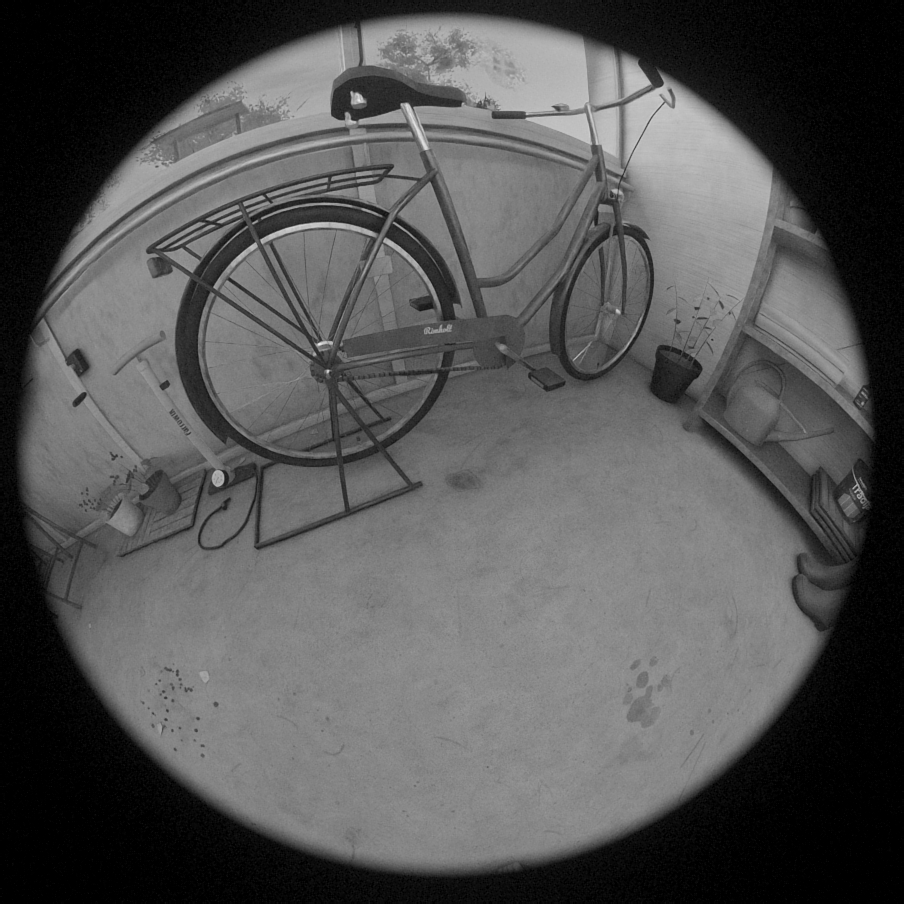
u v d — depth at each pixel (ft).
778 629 0.722
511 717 1.032
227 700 0.953
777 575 1.051
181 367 1.226
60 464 1.107
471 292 1.902
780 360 1.475
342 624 1.533
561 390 3.329
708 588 1.296
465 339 1.994
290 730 0.910
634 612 1.369
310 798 0.537
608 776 0.571
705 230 1.684
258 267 1.778
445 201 1.305
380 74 0.436
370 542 2.017
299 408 3.014
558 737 0.877
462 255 1.641
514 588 1.671
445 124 1.368
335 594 1.699
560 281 2.094
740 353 2.040
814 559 0.875
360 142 1.204
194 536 2.014
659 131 1.180
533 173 2.057
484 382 3.566
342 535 2.070
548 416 2.961
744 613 1.007
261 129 0.903
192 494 2.355
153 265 0.677
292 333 2.397
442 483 2.403
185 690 0.880
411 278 2.584
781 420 1.659
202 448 2.125
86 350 0.985
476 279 1.821
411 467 2.569
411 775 0.769
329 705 1.096
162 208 0.749
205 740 0.624
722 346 2.280
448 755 0.876
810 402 1.170
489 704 1.114
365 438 2.928
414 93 0.670
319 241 1.903
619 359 3.448
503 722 1.014
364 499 2.330
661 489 2.068
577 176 2.173
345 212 1.127
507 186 2.126
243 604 1.569
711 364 2.558
